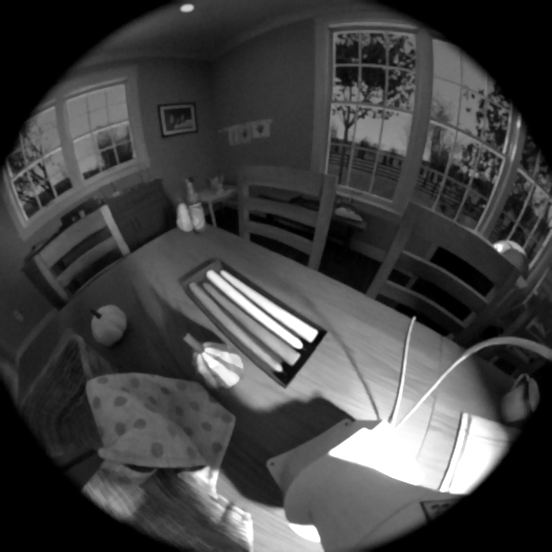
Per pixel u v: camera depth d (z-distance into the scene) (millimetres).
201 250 450
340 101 899
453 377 160
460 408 111
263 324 271
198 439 136
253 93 1177
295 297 327
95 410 65
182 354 232
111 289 331
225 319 265
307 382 207
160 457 61
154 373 200
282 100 1116
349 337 258
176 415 155
